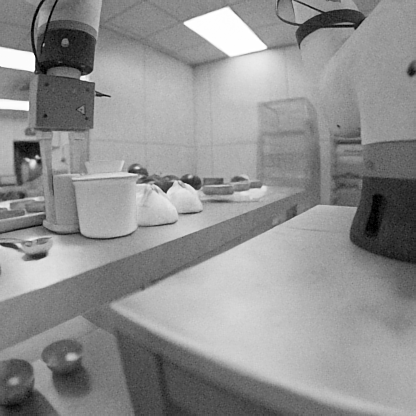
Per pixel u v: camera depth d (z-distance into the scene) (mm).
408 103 163
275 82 3349
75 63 344
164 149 3555
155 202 411
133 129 3047
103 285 240
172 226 409
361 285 146
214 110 3911
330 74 288
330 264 186
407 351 81
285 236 275
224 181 4005
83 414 674
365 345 91
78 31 324
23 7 1754
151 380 128
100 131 2646
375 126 198
